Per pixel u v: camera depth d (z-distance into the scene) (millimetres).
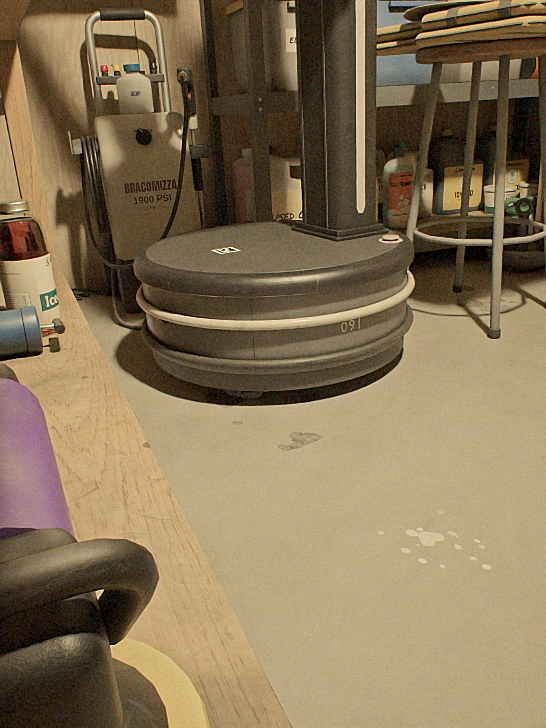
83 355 818
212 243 1397
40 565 217
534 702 604
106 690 230
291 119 2153
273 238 1412
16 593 212
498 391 1232
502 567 777
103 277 2000
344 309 1170
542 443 1043
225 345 1181
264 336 1159
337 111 1276
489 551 806
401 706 608
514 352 1410
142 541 458
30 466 341
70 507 503
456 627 694
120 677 303
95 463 564
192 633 376
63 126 1902
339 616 718
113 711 236
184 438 1125
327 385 1301
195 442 1109
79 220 2004
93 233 2032
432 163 2321
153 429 1163
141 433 612
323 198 1368
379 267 1176
